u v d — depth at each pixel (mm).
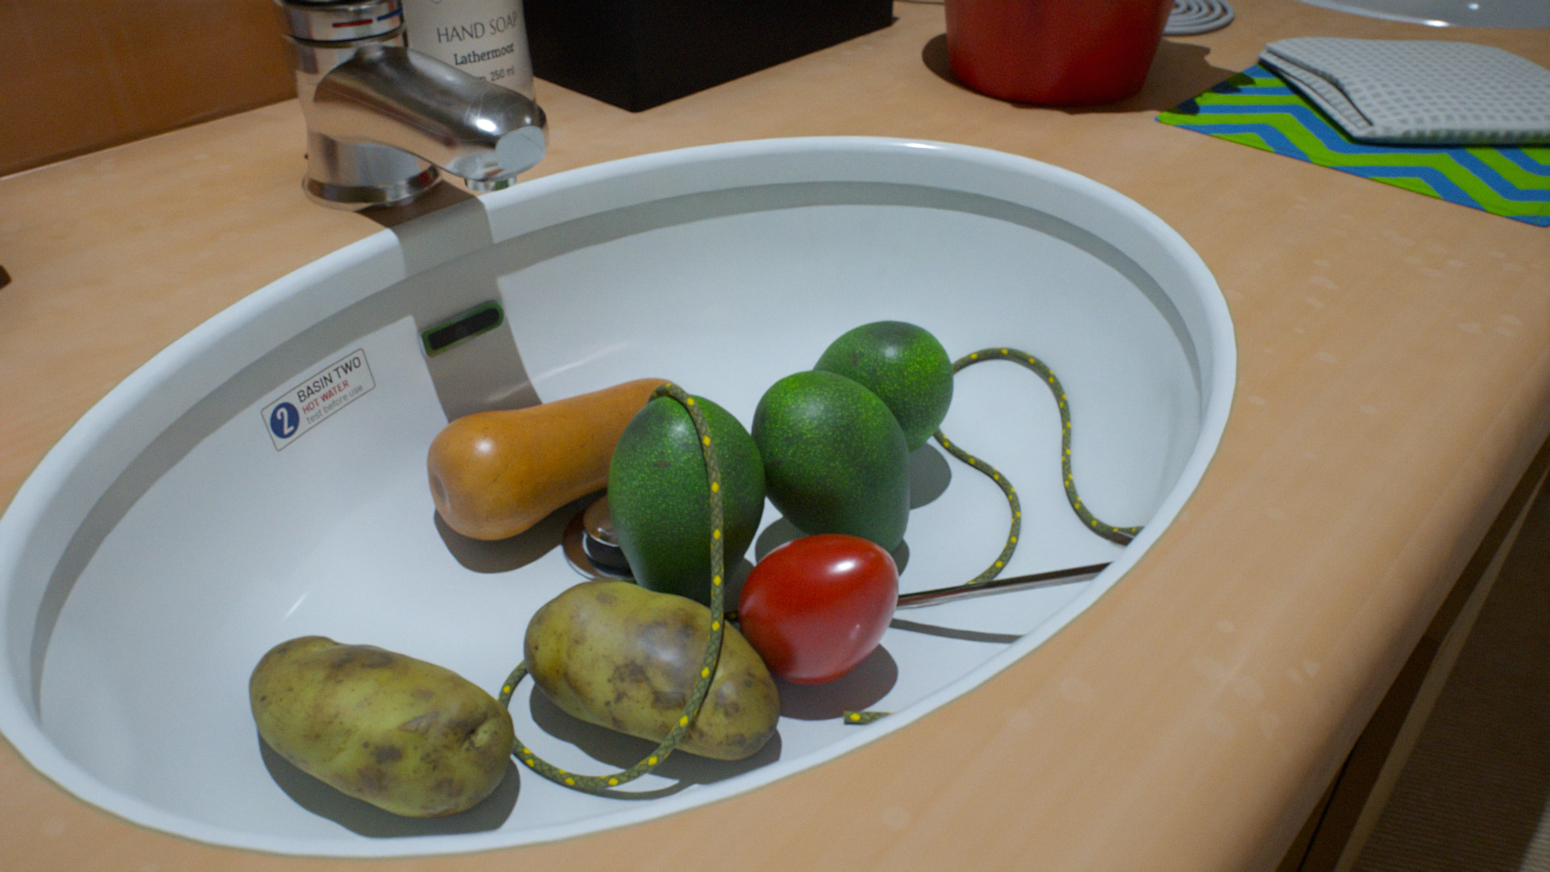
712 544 449
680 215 630
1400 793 1157
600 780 430
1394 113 634
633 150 613
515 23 626
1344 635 341
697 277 648
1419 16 1218
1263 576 353
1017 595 519
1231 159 618
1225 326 476
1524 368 461
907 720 305
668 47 654
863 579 444
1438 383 443
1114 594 345
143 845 270
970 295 652
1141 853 275
